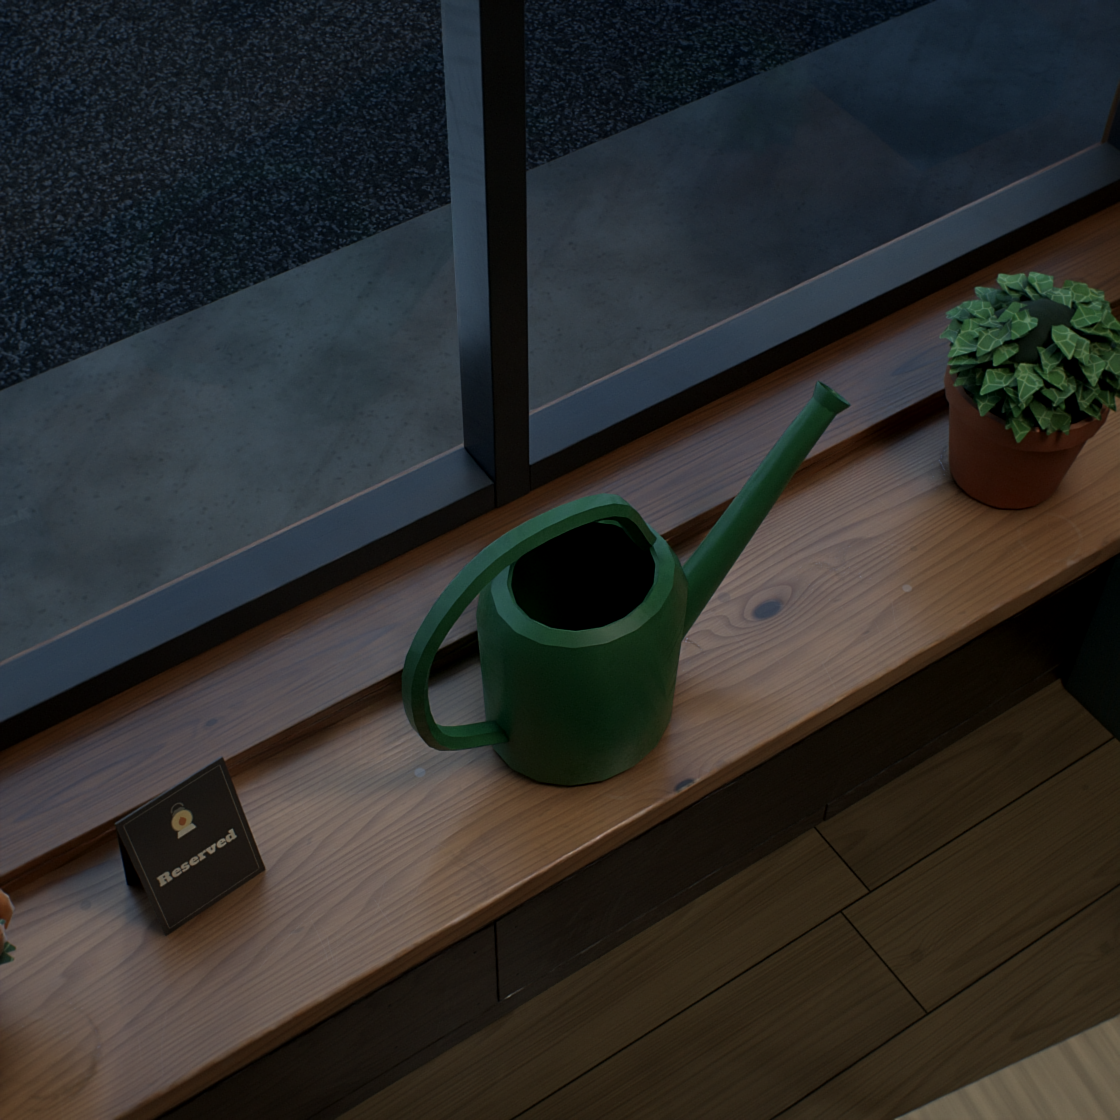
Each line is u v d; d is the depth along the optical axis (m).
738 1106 2.266
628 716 1.522
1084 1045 1.482
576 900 2.223
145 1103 1.407
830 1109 2.263
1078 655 2.605
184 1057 1.429
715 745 1.617
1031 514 1.791
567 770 1.562
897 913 2.438
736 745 1.617
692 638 1.693
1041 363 1.651
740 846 2.411
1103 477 1.822
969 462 1.761
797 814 2.451
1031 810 2.541
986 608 1.715
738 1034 2.327
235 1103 2.058
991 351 1.663
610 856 2.193
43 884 1.528
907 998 2.359
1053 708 2.652
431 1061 2.304
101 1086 1.414
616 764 1.576
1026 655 2.542
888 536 1.773
